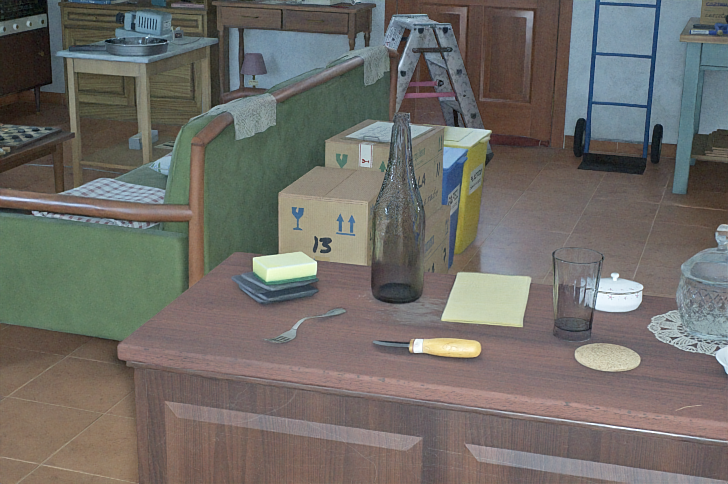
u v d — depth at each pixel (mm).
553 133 6909
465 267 4805
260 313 1897
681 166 5937
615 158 6560
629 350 1760
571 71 6791
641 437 1598
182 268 3373
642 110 6725
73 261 3470
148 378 1786
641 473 1611
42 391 3604
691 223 5474
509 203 5751
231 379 1739
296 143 3992
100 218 3704
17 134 4894
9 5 7131
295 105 3944
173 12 7098
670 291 4572
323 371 1687
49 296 3533
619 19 6625
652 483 1608
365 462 1719
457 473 1689
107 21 7262
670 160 6678
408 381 1656
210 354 1734
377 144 3945
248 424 1756
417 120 7166
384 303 1951
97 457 3208
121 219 3405
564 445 1632
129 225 3654
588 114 6545
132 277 3420
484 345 1785
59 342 3976
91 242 3431
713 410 1582
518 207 5684
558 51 6767
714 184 6175
